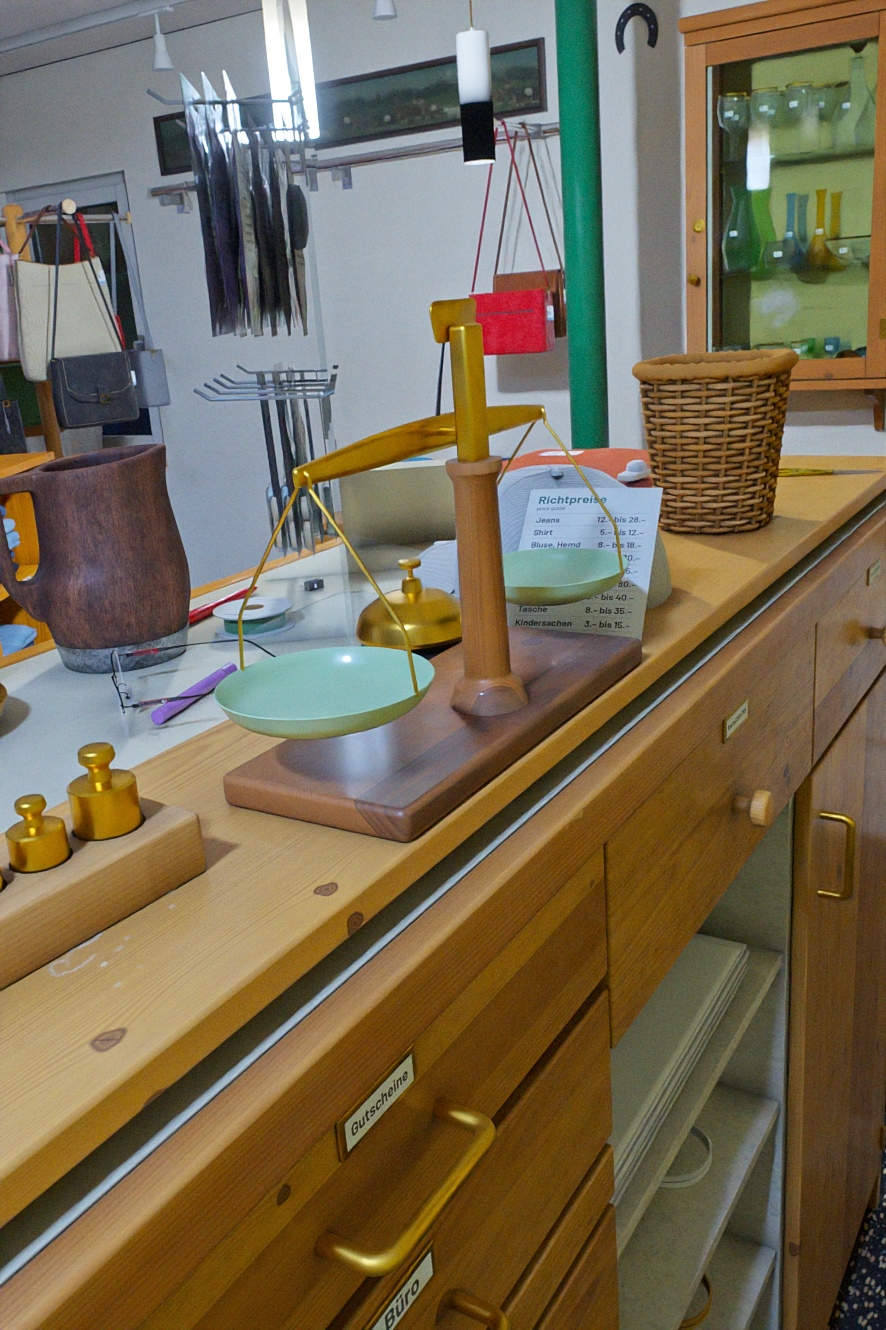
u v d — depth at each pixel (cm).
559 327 330.5
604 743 74.1
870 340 282.9
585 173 279.8
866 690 139.1
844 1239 167.0
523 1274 69.9
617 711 74.8
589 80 273.8
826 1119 145.6
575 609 84.2
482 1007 60.4
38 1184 37.0
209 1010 43.4
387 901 53.2
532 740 64.9
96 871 48.6
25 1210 38.7
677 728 77.9
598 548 86.6
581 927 70.8
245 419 428.1
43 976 46.3
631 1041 108.7
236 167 83.9
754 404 109.0
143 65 403.7
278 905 50.3
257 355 416.0
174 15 369.7
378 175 368.2
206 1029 43.3
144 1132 42.0
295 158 382.5
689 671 86.3
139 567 94.6
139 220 426.0
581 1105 73.8
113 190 432.4
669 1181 112.2
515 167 312.4
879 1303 175.0
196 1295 42.8
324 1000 49.4
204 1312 43.3
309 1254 49.0
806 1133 135.8
